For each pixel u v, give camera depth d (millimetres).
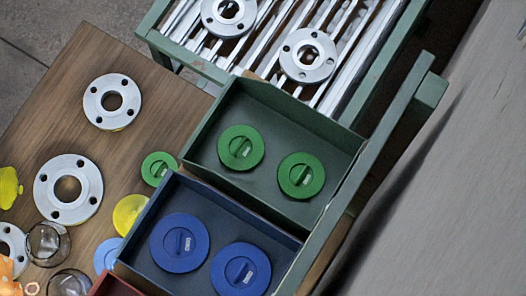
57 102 1734
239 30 1744
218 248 1279
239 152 1309
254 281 1251
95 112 1707
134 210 1556
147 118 1725
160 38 1760
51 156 1704
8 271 1595
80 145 1710
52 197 1656
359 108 1719
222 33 1742
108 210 1675
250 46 1801
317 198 1299
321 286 1902
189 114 1727
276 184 1305
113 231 1664
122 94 1715
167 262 1259
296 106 1244
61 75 1749
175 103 1733
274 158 1316
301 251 950
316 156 1317
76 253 1652
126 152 1706
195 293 1262
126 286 1264
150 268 1271
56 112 1728
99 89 1719
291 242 1197
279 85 1734
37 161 1701
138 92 1718
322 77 1717
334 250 1654
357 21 1827
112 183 1689
